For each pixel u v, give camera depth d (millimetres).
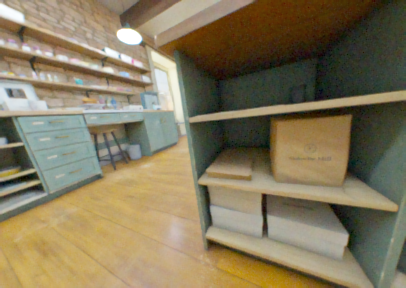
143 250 620
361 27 362
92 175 1488
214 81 747
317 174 371
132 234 718
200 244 614
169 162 1860
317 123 340
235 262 522
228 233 552
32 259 645
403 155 268
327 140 340
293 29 365
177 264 542
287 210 494
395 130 282
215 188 540
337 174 352
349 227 431
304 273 451
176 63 406
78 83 1746
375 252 338
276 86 717
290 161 386
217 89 804
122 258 595
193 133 477
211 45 394
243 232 539
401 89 268
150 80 3202
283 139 378
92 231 775
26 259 649
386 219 307
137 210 912
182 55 417
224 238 533
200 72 554
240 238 524
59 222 890
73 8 1858
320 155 354
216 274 491
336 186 362
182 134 4395
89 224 836
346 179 391
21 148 1130
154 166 1772
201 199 530
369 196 314
